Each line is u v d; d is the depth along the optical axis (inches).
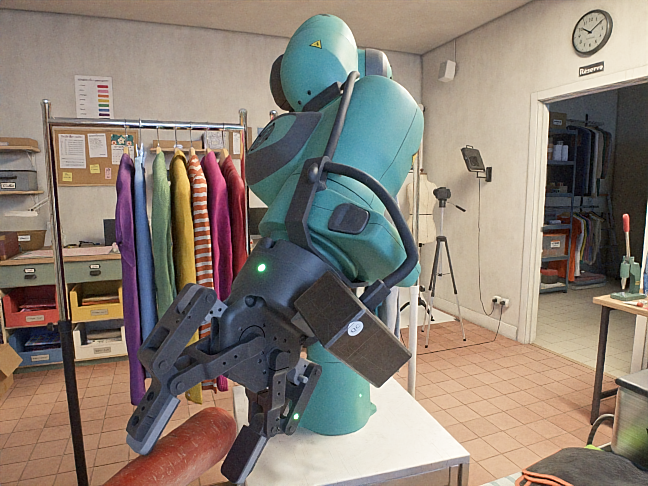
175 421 97.88
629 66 106.64
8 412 100.45
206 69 159.18
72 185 147.14
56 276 45.32
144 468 9.37
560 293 214.36
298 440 30.97
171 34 153.21
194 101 159.10
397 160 13.40
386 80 14.23
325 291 10.05
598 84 114.53
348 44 22.85
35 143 138.86
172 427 95.33
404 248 10.42
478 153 154.06
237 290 11.69
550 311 183.24
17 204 142.29
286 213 12.15
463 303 174.77
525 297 143.47
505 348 141.57
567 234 219.45
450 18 149.16
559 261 225.63
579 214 219.18
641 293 89.08
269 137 15.55
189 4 136.20
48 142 43.43
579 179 210.34
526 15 136.08
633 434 27.53
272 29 159.67
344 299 9.57
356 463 28.26
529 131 138.47
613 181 248.02
